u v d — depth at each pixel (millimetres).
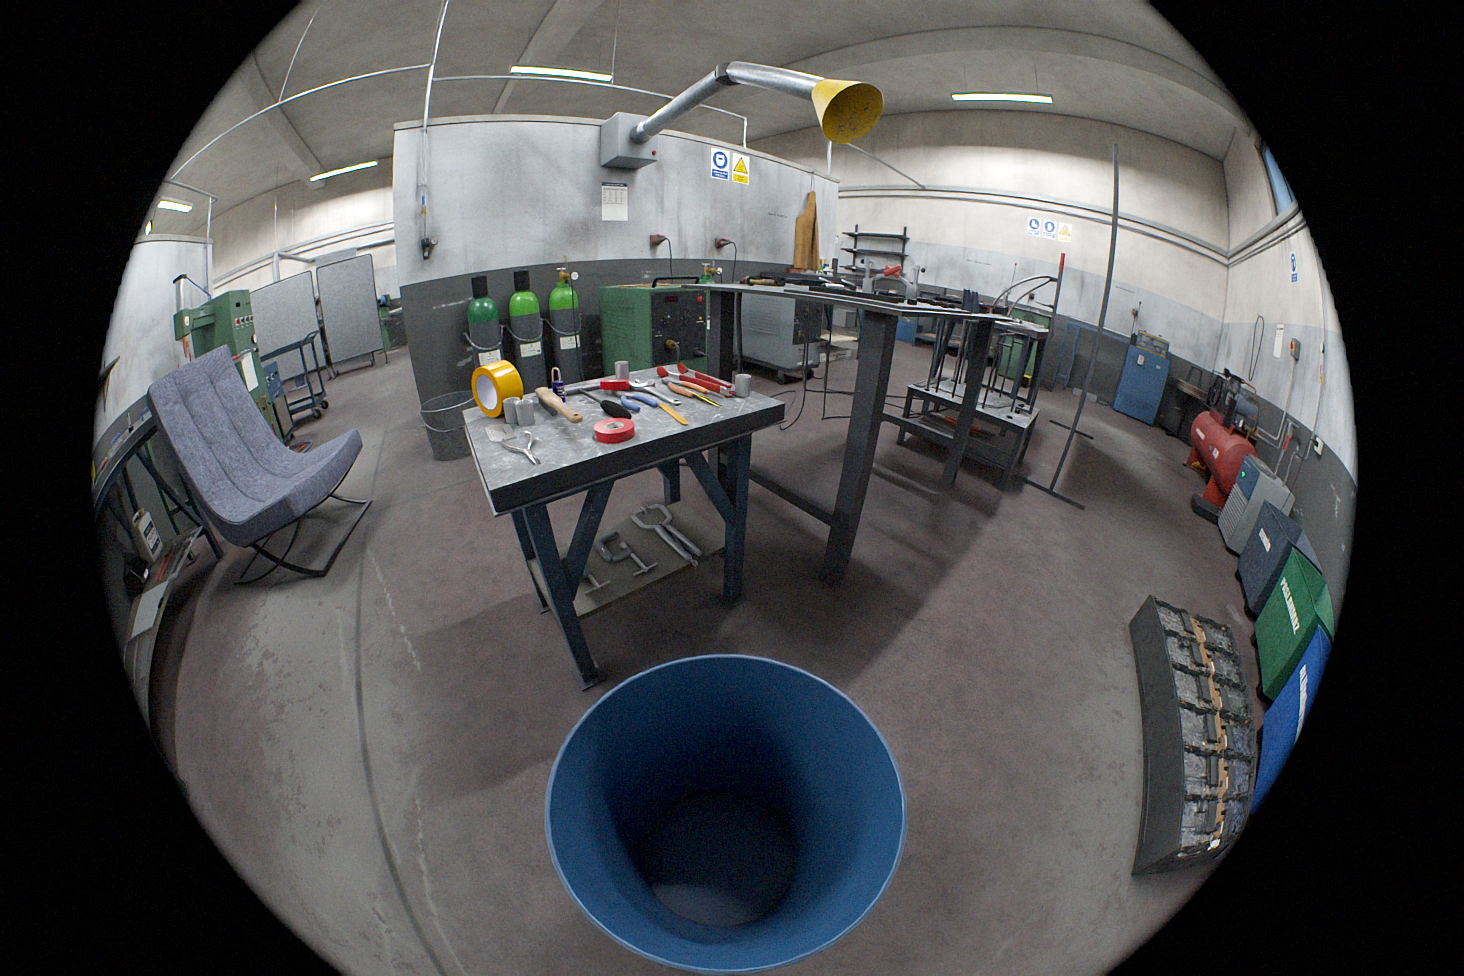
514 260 2213
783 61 3529
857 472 1019
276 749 426
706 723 504
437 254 1866
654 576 966
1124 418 3315
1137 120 1769
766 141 6836
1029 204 3837
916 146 4716
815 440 2218
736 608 1133
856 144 5470
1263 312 1039
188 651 431
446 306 2047
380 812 448
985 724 740
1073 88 2024
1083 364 4069
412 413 2604
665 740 492
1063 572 1200
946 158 4457
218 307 971
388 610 973
